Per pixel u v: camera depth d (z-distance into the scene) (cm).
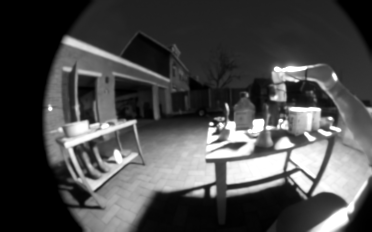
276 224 21.0
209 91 765.4
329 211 13.4
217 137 48.7
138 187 69.4
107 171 54.7
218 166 32.8
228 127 44.5
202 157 143.5
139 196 58.6
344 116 14.3
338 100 17.5
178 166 118.7
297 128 38.0
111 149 140.2
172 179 92.3
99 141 172.0
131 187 66.2
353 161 43.1
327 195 21.0
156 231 31.7
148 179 85.4
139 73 362.3
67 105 67.4
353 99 11.1
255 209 51.6
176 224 41.0
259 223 38.7
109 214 28.1
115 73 217.8
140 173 92.6
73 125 28.7
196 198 68.7
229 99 779.7
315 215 16.0
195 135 247.5
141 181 79.6
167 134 260.9
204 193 75.0
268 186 72.7
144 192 65.3
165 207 54.5
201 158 140.3
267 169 98.8
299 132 38.8
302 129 39.0
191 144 192.7
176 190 76.6
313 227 11.9
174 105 782.1
